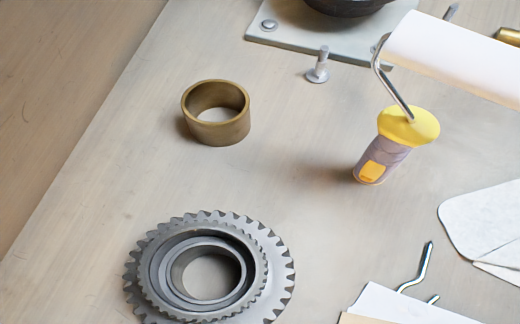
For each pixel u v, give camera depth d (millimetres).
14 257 481
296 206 504
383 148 413
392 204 505
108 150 526
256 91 556
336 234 493
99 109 545
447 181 516
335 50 560
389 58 285
